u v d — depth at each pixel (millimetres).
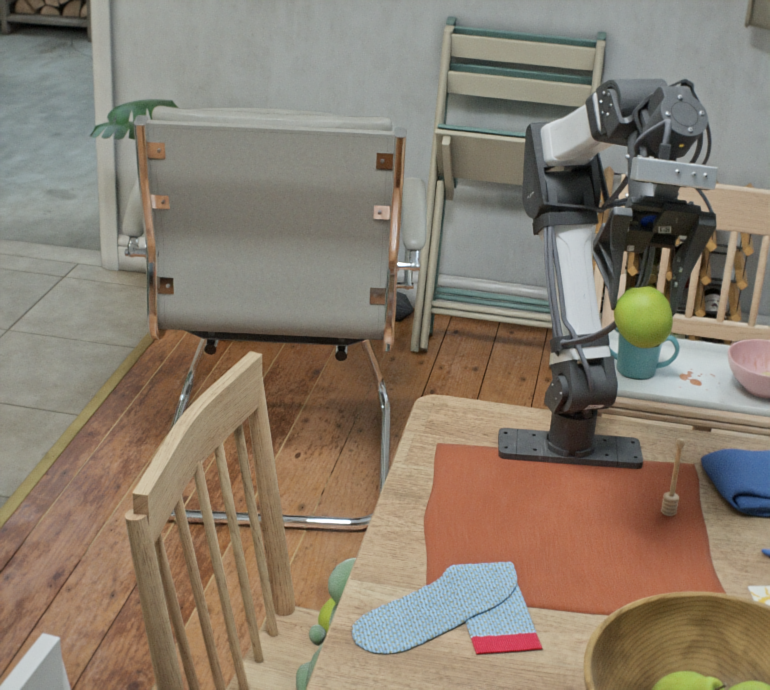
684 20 3475
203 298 2760
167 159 2559
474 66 3586
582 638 1452
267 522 1858
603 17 3516
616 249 1448
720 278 3524
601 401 1730
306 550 2847
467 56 3566
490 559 1578
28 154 5124
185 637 1587
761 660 1338
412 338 3706
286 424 3331
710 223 1423
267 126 2520
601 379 1722
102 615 2607
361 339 2948
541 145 1733
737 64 3498
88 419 3298
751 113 3548
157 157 2554
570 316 1726
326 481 3100
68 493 2995
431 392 3523
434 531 1626
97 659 2486
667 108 1426
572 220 1729
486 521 1652
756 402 1967
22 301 3906
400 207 2598
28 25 7086
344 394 3489
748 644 1347
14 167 4979
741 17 3441
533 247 3849
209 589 2704
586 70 3589
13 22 6915
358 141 2527
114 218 4064
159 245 2716
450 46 3550
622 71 3570
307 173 2574
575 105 3540
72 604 2632
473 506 1681
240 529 2905
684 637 1357
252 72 3784
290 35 3713
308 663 1771
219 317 2777
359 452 3227
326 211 2641
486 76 3542
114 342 3694
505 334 3868
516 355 3748
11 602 2625
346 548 2861
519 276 3898
